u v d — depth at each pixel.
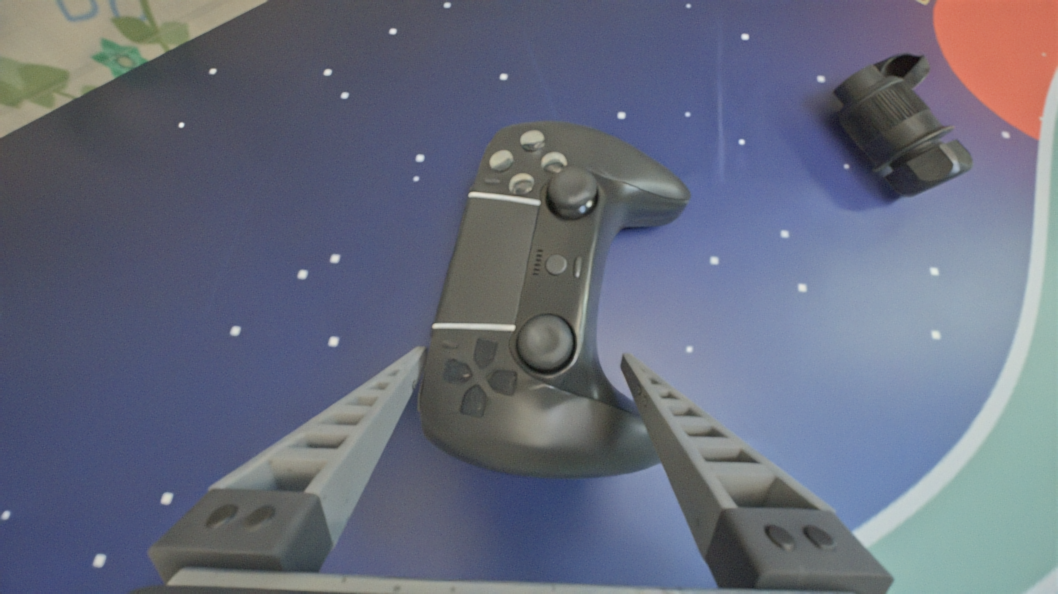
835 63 0.214
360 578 0.056
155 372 0.163
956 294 0.171
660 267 0.176
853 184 0.189
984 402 0.156
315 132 0.202
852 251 0.178
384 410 0.098
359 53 0.219
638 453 0.119
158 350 0.166
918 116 0.166
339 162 0.196
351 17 0.228
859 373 0.160
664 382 0.114
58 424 0.157
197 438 0.155
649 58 0.216
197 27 0.222
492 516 0.145
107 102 0.210
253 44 0.222
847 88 0.184
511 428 0.111
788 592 0.056
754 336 0.166
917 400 0.157
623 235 0.181
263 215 0.187
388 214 0.186
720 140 0.198
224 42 0.223
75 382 0.162
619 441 0.117
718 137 0.199
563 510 0.146
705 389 0.159
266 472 0.076
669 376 0.161
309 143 0.200
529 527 0.144
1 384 0.162
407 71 0.214
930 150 0.164
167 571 0.058
